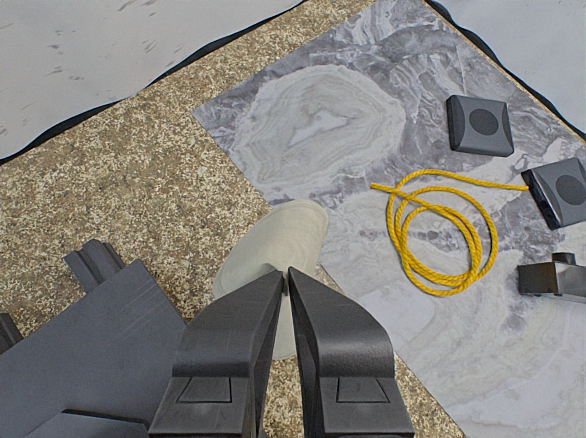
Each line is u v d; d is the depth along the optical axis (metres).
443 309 0.390
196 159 0.420
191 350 0.065
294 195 0.416
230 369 0.065
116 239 0.375
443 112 0.488
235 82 0.466
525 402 0.366
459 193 0.438
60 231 0.371
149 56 0.418
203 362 0.065
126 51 0.384
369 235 0.410
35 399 0.279
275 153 0.433
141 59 0.410
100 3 0.323
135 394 0.289
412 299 0.390
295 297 0.111
